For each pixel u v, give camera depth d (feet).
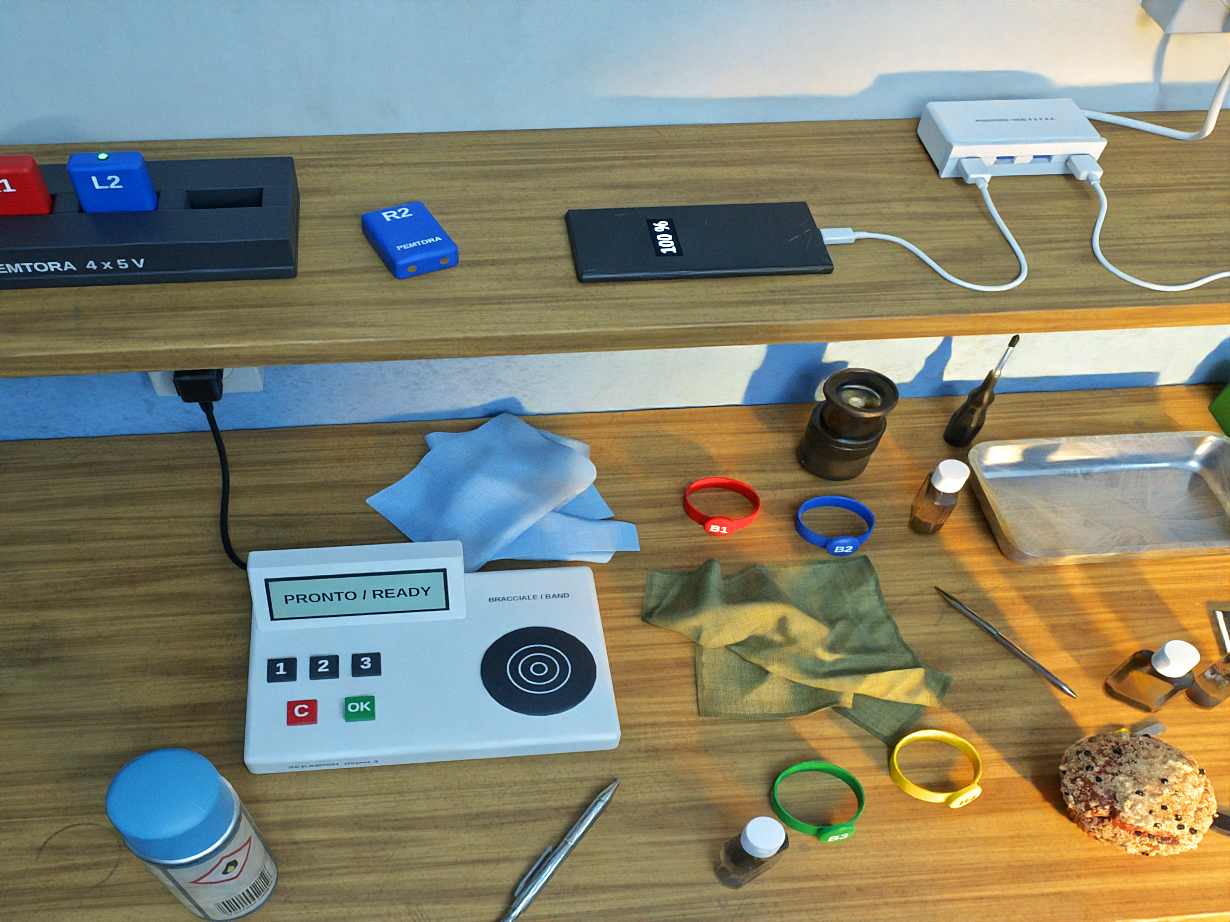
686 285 2.256
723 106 2.603
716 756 2.799
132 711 2.845
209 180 2.259
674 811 2.705
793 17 2.420
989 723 2.873
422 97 2.514
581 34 2.413
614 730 2.721
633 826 2.679
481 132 2.586
